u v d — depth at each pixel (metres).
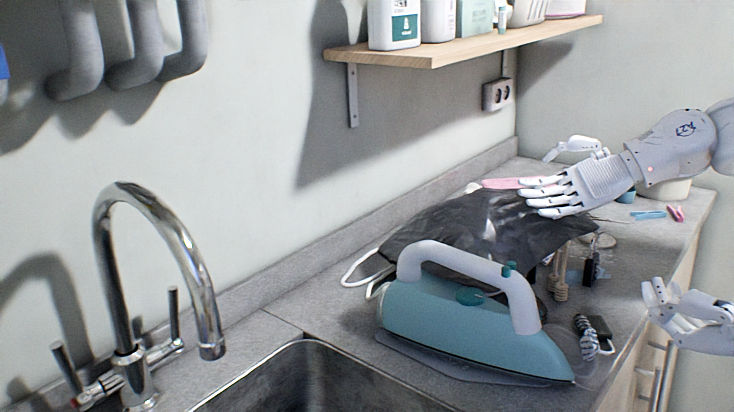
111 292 0.659
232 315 0.876
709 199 1.266
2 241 0.611
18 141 0.605
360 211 1.108
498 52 1.437
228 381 0.759
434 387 0.730
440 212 0.968
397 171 1.182
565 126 1.506
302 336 0.862
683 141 0.799
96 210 0.604
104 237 0.633
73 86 0.567
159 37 0.602
